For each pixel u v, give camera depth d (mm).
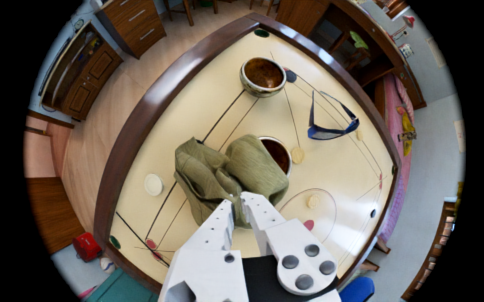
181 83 198
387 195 271
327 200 231
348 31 526
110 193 159
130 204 183
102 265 342
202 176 141
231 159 170
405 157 501
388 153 281
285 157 180
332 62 244
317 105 244
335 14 591
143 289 399
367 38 567
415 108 533
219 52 221
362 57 621
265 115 227
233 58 229
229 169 177
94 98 620
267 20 232
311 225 223
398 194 387
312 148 234
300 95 240
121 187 180
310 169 230
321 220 227
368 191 252
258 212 76
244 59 232
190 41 798
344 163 243
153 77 742
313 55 244
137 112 180
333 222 230
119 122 685
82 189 553
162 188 193
